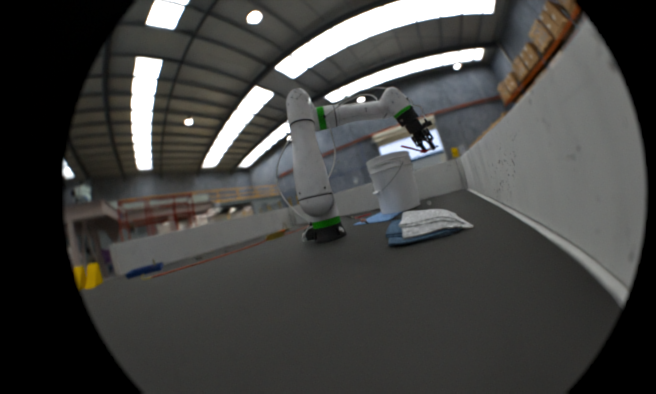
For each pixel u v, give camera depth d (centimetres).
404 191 96.6
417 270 26.6
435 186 125.6
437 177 124.1
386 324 15.5
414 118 67.2
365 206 157.5
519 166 25.8
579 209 7.7
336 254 49.2
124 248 33.9
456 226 37.2
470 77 828.9
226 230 129.2
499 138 33.0
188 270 50.3
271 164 1731.9
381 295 22.3
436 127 996.4
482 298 13.3
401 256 35.1
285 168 1631.2
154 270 44.8
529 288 9.8
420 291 20.2
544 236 15.8
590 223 5.3
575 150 7.3
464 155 90.9
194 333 11.7
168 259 70.8
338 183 1370.2
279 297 26.8
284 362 10.6
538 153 16.9
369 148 1228.8
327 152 1391.2
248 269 47.8
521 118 19.0
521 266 14.0
